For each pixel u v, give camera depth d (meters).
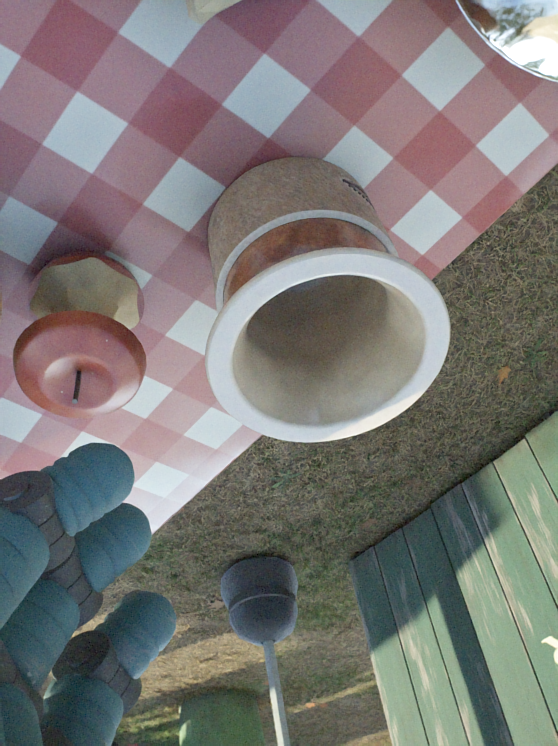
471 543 1.904
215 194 0.313
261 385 0.285
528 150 0.320
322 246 0.258
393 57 0.279
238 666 2.775
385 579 2.096
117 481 0.125
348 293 0.333
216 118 0.288
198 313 0.360
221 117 0.288
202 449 0.434
